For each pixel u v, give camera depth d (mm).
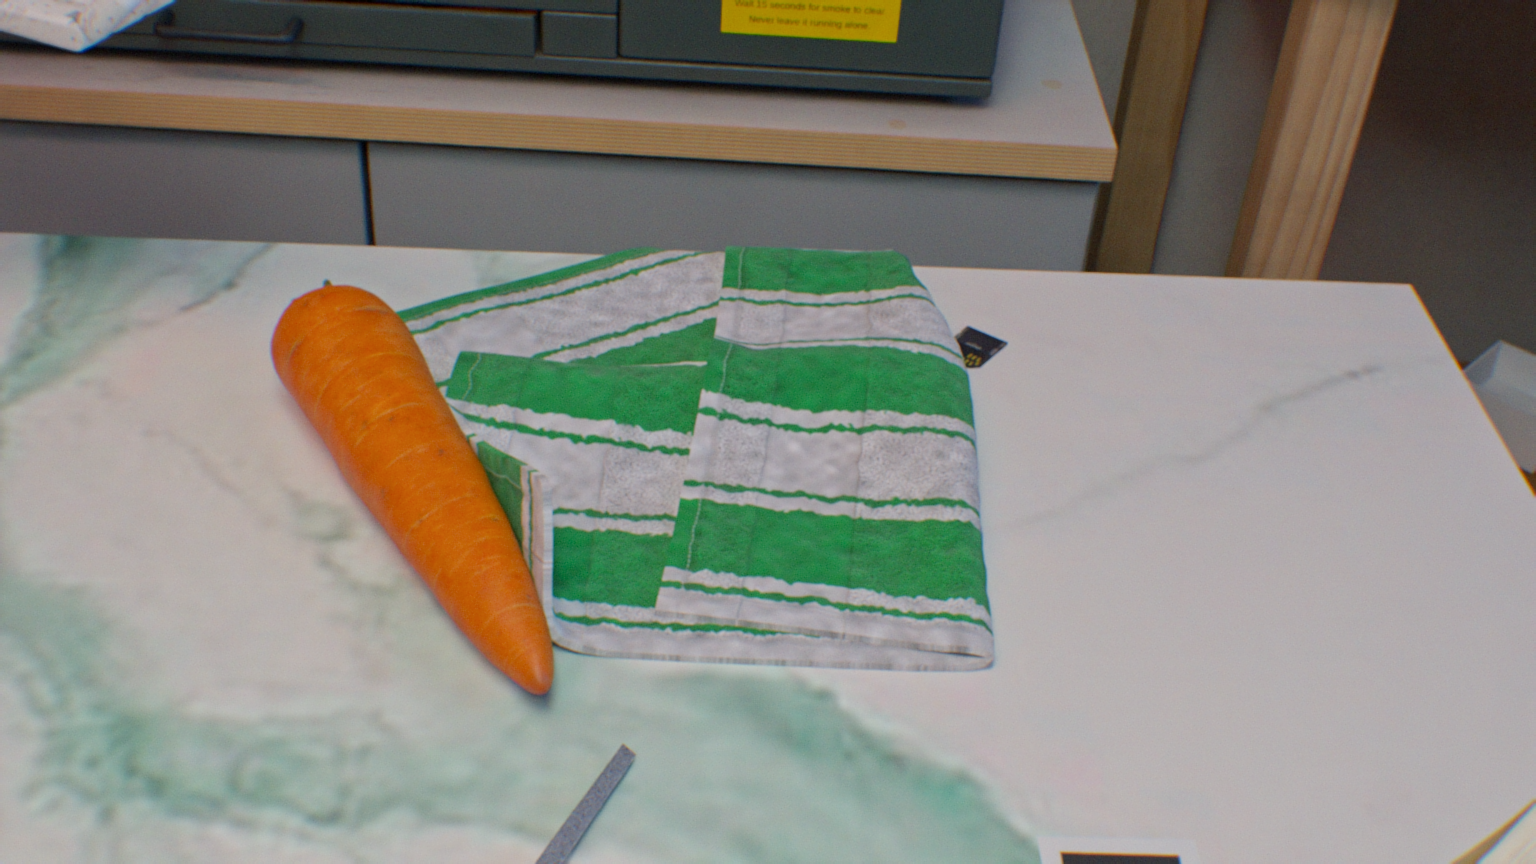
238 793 651
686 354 885
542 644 688
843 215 1190
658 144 1150
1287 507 821
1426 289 2045
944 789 672
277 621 723
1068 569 777
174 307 899
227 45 1151
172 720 678
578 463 806
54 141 1165
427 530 719
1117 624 751
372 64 1183
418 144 1164
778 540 770
